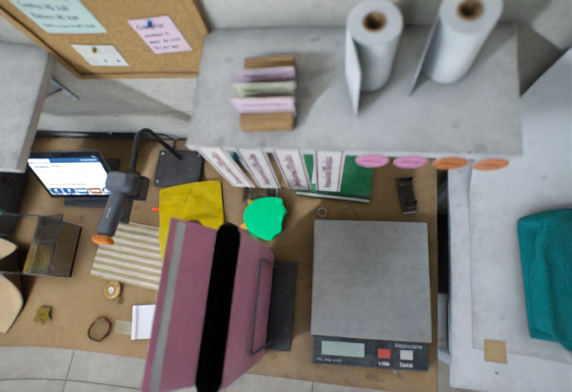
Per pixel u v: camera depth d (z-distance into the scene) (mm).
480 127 501
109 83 813
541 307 806
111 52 684
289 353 872
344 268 862
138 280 968
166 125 1003
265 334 844
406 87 532
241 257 594
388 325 816
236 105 517
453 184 953
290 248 938
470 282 885
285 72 514
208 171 1028
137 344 927
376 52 454
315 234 893
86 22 612
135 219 1020
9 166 640
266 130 541
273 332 883
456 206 937
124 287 972
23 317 989
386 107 528
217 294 614
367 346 825
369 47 446
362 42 444
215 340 617
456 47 451
